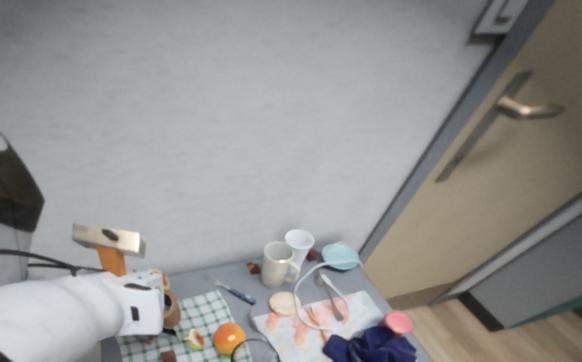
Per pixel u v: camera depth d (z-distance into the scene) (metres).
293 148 0.418
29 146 0.314
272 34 0.291
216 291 0.572
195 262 0.589
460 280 1.295
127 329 0.277
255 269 0.595
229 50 0.292
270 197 0.490
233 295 0.570
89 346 0.218
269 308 0.556
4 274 0.178
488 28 0.344
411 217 0.689
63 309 0.186
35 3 0.227
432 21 0.324
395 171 0.528
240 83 0.321
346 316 0.552
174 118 0.333
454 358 1.351
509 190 0.716
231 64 0.303
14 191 0.145
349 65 0.339
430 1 0.307
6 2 0.222
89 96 0.290
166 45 0.273
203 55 0.289
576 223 1.037
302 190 0.499
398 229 0.721
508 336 1.443
